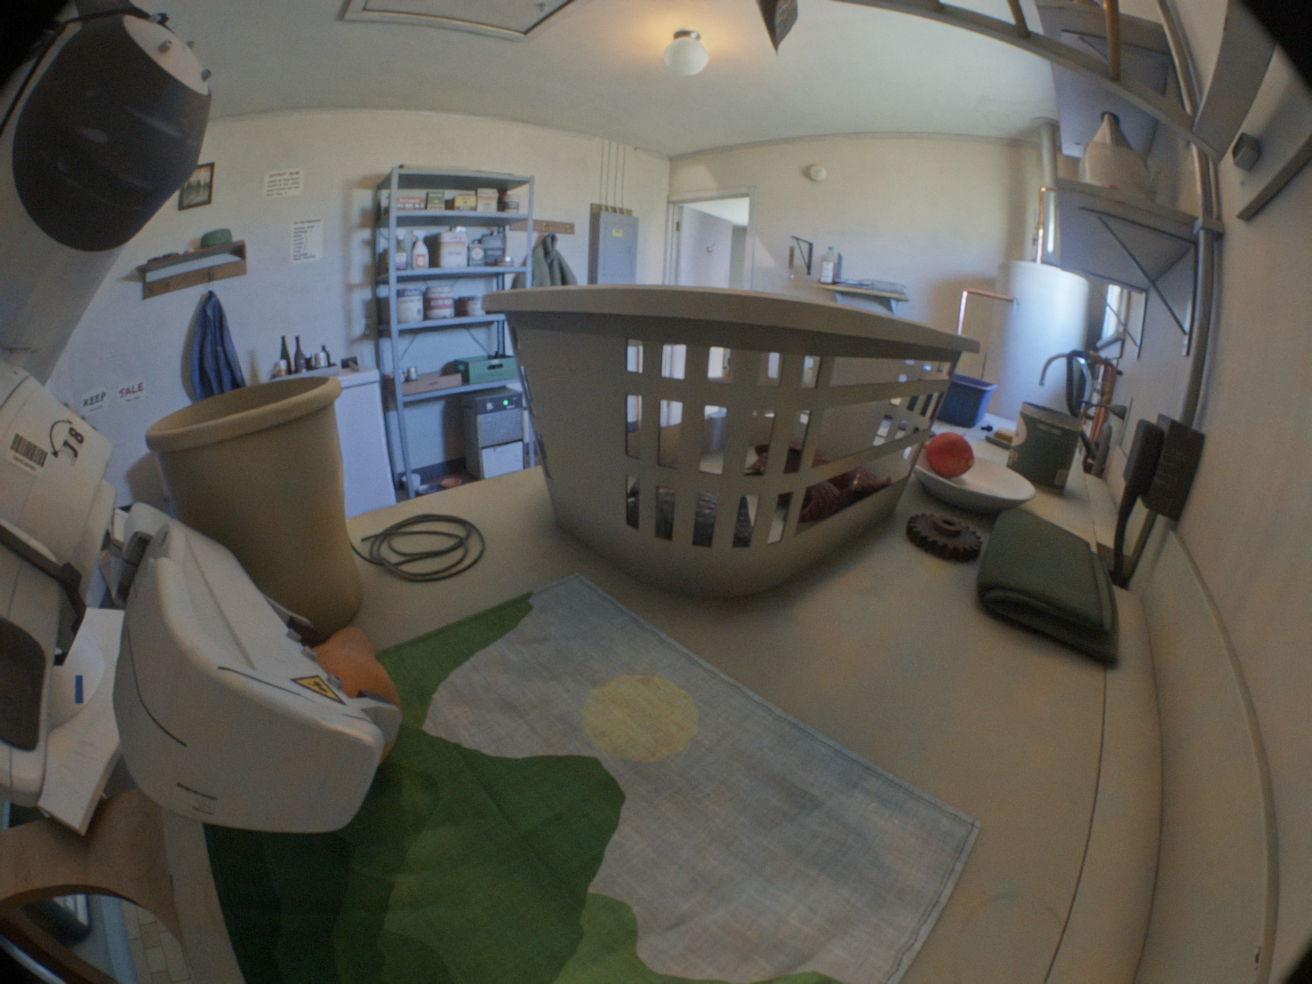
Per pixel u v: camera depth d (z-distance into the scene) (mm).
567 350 328
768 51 1412
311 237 1883
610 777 217
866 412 622
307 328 2090
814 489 464
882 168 2218
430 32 1122
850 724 251
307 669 128
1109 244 474
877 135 2128
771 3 251
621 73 1752
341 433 2007
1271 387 135
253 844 138
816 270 2809
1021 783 195
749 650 313
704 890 162
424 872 155
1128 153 356
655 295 225
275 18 620
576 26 1262
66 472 60
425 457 2929
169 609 75
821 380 272
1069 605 300
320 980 93
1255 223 109
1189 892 68
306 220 1816
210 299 1559
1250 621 135
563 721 248
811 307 218
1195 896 62
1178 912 66
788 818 195
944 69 1169
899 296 2318
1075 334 1486
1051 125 1200
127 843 156
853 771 219
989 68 1015
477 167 2362
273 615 156
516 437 2960
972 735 234
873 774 216
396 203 1855
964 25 233
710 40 1374
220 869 118
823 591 380
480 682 269
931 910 140
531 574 384
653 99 2094
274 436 215
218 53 626
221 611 121
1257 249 119
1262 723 86
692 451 292
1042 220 1486
